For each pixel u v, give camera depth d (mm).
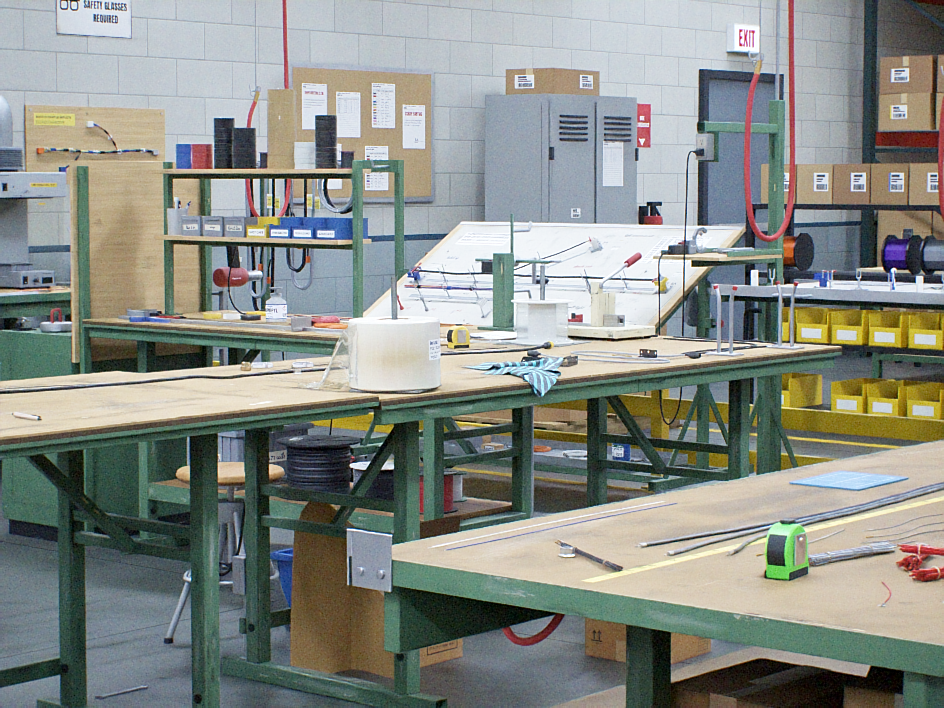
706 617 2610
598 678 6033
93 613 6928
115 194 8235
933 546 3048
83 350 8124
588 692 5870
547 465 9274
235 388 5314
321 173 7772
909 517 3307
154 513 8073
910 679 2459
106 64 11195
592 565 2899
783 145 9024
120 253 8269
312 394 5169
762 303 8721
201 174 8121
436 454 7109
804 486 3638
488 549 3023
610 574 2831
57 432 4431
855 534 3150
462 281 9719
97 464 8265
